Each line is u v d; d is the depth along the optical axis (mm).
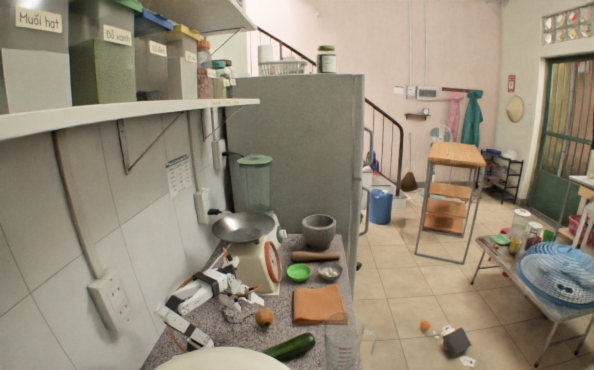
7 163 263
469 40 3447
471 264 2137
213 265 973
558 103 4315
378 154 4127
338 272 913
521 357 1145
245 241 733
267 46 1413
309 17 3576
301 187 1218
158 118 680
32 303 284
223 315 726
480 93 3525
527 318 1414
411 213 3310
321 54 1092
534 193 3113
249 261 778
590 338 1084
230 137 1172
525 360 1117
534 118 2884
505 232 1965
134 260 565
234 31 904
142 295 581
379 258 2389
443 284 1934
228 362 311
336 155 1162
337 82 1068
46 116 163
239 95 1113
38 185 318
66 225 373
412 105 3851
